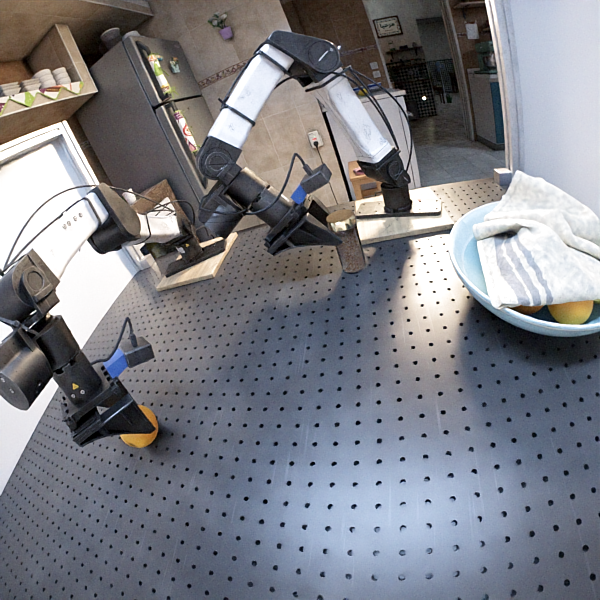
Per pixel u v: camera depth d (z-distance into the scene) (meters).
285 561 0.212
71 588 0.194
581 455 0.176
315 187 0.429
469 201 0.593
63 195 0.666
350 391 0.353
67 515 0.290
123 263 0.906
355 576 0.183
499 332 0.336
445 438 0.263
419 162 2.779
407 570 0.174
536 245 0.257
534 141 0.468
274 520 0.251
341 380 0.371
